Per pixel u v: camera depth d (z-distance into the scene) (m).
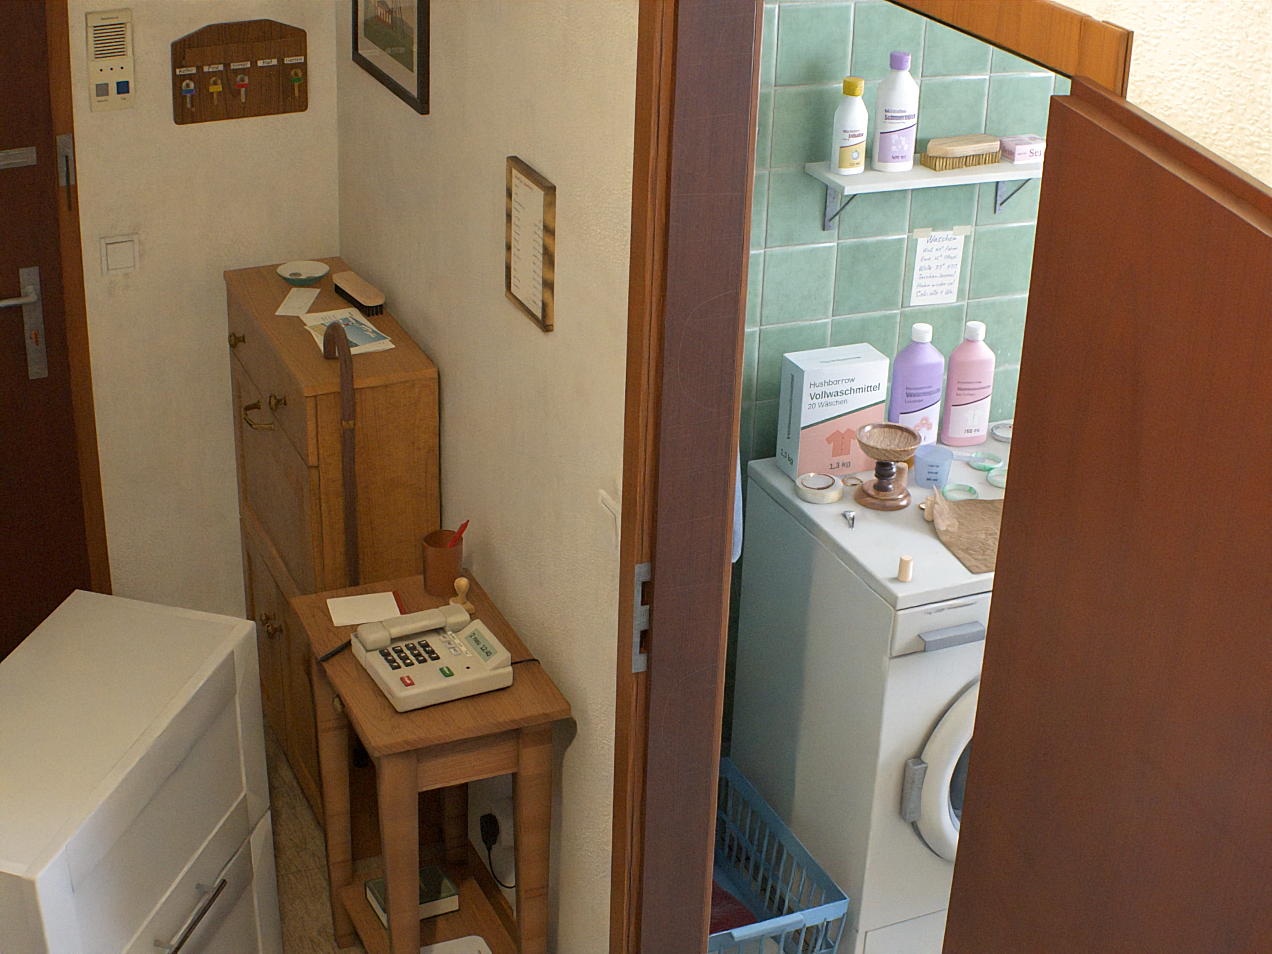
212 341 4.084
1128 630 1.607
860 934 3.621
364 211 3.896
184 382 4.096
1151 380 1.532
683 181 2.578
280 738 4.190
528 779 3.193
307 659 3.795
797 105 3.512
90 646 3.179
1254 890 1.434
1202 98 1.572
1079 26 1.681
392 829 3.120
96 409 4.033
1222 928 1.485
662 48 2.492
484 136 3.175
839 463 3.664
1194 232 1.442
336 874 3.621
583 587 3.089
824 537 3.482
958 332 3.895
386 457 3.575
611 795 3.130
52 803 2.783
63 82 3.682
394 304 3.799
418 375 3.524
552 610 3.240
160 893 3.052
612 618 2.996
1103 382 1.613
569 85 2.809
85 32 3.672
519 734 3.162
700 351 2.706
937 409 3.749
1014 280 3.898
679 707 2.968
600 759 3.149
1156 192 1.493
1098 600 1.657
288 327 3.682
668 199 2.585
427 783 3.129
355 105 3.844
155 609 3.297
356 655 3.219
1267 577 1.386
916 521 3.523
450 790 3.646
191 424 4.145
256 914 3.464
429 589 3.430
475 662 3.163
